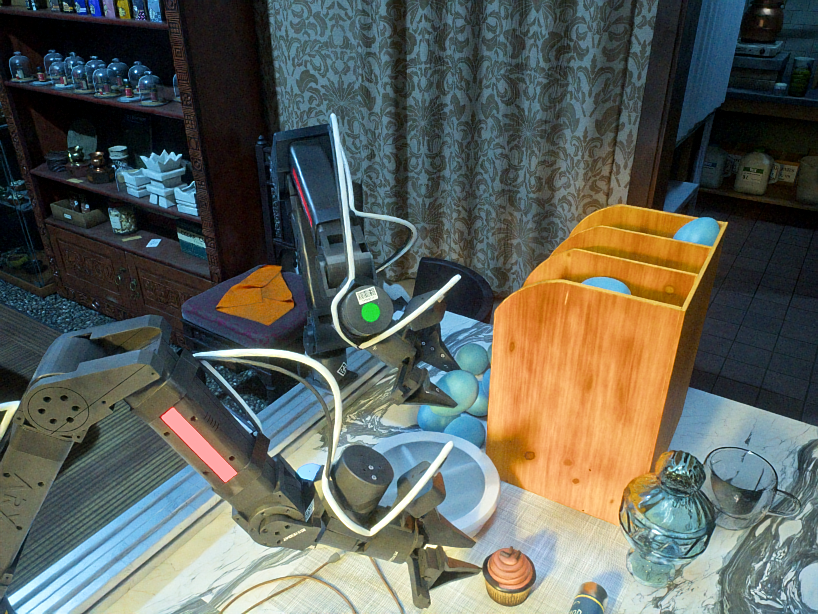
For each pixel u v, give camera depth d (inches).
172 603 33.32
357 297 33.27
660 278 34.04
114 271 118.17
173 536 35.55
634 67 69.20
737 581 34.12
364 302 33.35
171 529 35.35
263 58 95.67
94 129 117.63
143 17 89.31
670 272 33.64
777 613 32.53
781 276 137.64
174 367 24.65
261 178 98.70
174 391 24.19
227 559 35.59
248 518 27.97
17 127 115.58
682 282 33.55
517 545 36.15
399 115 84.09
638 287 34.84
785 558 35.31
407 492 29.35
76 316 126.39
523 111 77.11
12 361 112.93
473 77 77.77
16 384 107.25
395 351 36.12
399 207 89.89
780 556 35.43
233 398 27.18
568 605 32.96
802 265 142.00
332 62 87.61
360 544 29.99
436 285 87.33
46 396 22.70
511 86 75.71
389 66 80.83
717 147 164.10
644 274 34.38
